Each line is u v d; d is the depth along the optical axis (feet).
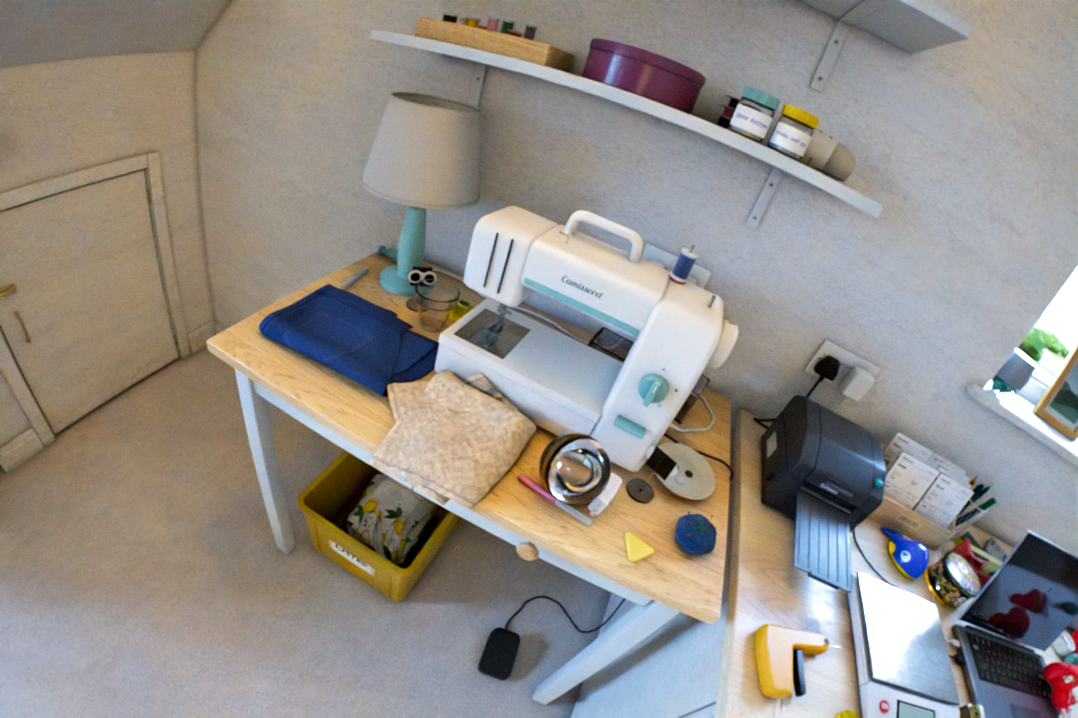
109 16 2.331
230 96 3.600
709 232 2.725
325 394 2.213
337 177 3.612
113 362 4.199
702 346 1.839
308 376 2.277
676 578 1.871
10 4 1.597
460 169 2.547
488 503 1.969
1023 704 1.446
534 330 2.646
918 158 1.973
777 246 2.586
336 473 3.852
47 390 3.481
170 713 2.403
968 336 2.266
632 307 1.939
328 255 4.092
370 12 2.765
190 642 2.863
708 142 2.456
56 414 3.658
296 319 2.516
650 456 2.148
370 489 4.168
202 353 5.367
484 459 2.033
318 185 3.731
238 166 3.994
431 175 2.470
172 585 3.153
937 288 2.243
